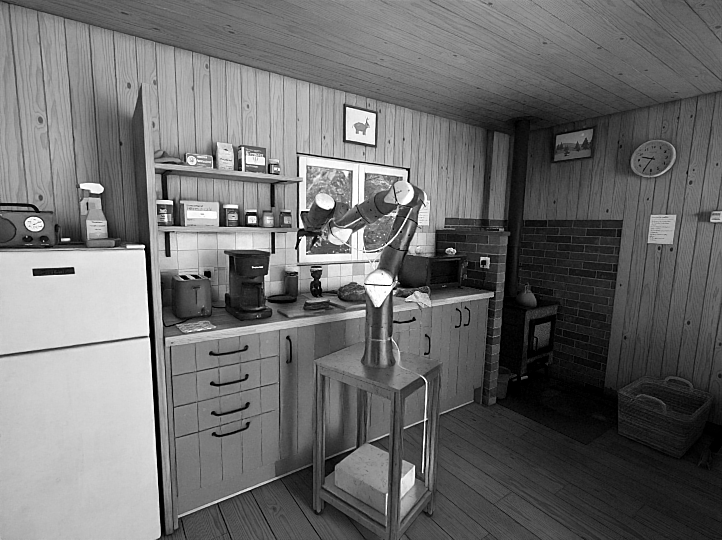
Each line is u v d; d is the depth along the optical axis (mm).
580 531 1685
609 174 2920
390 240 1610
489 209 3569
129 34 1806
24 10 1594
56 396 1296
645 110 2704
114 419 1406
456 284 2806
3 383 1212
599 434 2481
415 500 1655
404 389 1412
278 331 1824
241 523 1692
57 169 1718
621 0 1462
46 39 1644
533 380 3192
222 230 1943
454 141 3184
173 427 1614
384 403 2290
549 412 2765
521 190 3144
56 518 1339
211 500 1798
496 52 1915
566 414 2740
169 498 1605
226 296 1920
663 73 2129
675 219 2596
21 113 1627
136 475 1473
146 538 1523
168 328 1627
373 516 1560
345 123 2539
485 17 1599
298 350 1900
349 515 1613
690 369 2576
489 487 1959
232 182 2173
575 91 2434
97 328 1340
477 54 1942
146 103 1385
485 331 2797
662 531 1695
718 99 2382
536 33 1722
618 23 1624
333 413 2075
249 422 1790
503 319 3110
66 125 1718
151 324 1604
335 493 1689
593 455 2255
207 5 1552
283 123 2309
